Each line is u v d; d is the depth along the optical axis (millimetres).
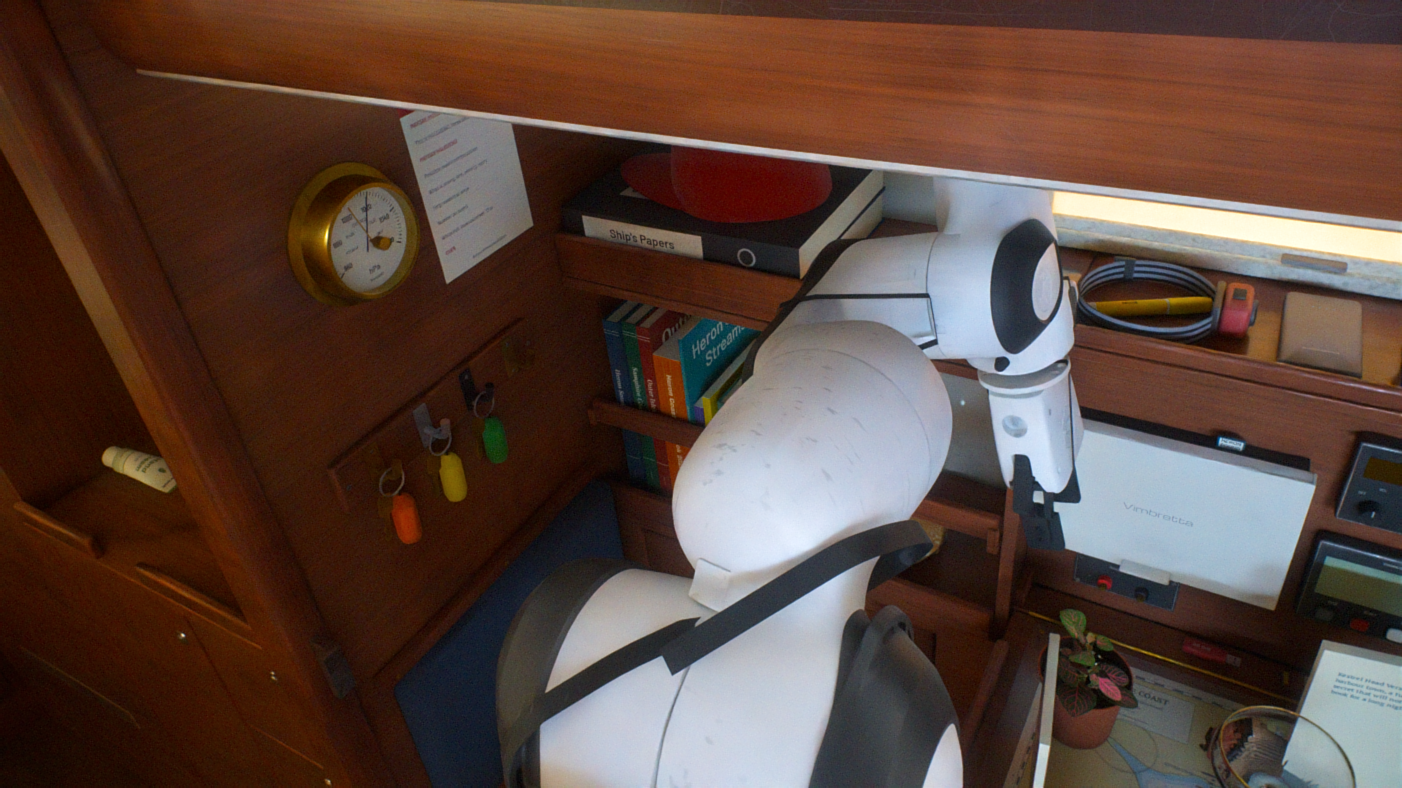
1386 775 907
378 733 1116
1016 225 709
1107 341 978
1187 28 336
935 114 404
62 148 683
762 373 495
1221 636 1103
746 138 473
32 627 1796
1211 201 384
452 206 1034
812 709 395
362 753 1082
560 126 539
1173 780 980
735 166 1070
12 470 1376
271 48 604
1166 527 1008
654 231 1121
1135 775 987
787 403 454
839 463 435
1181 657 1097
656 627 432
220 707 1452
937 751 394
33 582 1616
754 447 432
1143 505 1008
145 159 747
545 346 1226
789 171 1081
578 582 463
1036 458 821
